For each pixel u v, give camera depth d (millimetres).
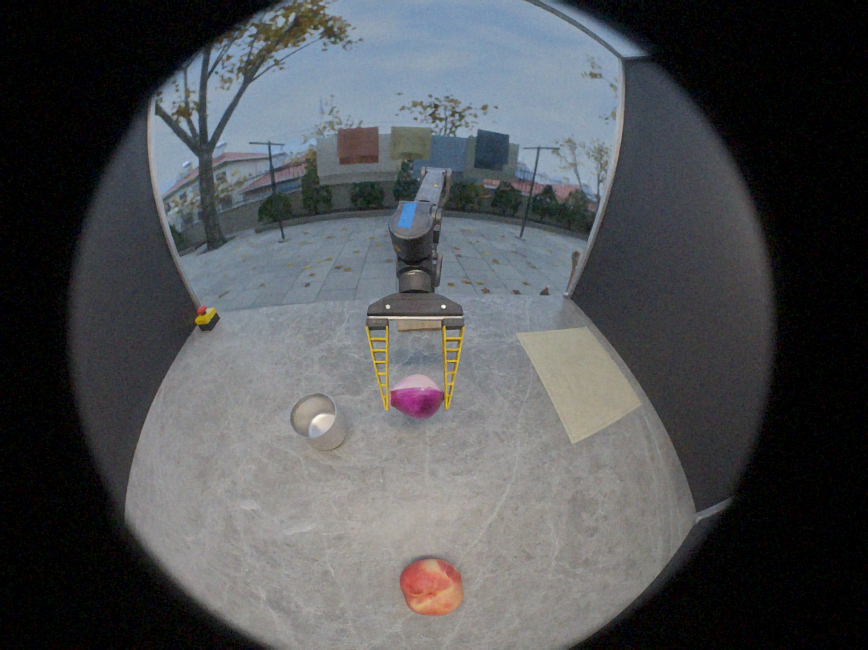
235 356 456
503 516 245
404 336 555
